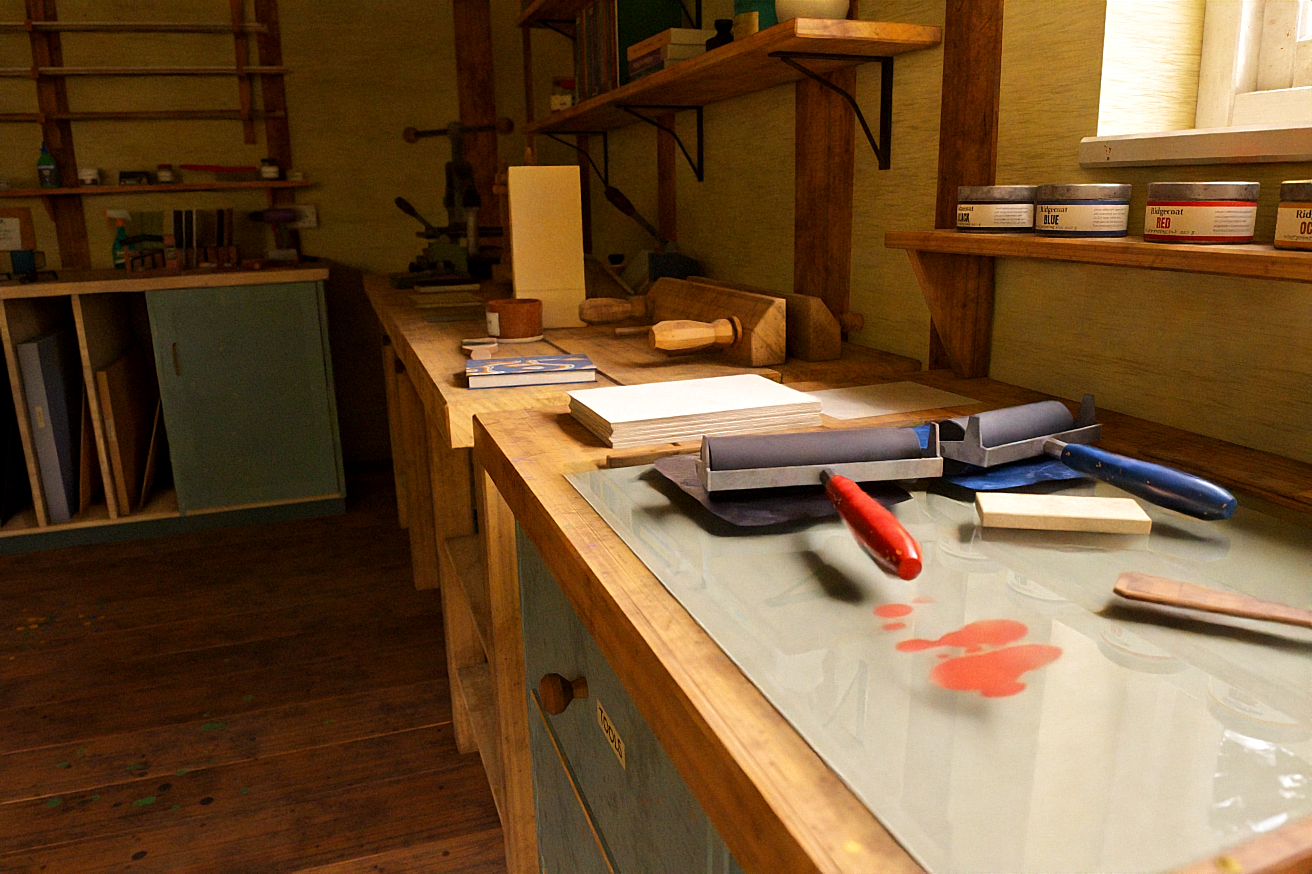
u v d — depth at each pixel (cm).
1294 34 85.9
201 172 354.0
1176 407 85.3
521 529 94.1
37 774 178.5
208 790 174.1
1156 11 89.5
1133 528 54.7
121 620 248.4
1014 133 101.6
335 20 357.5
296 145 363.6
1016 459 64.8
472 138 385.7
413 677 216.6
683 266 171.8
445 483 170.9
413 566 267.0
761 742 36.5
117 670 220.7
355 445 399.9
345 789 174.5
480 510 111.5
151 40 337.2
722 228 179.7
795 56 117.0
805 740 36.6
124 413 314.6
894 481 63.7
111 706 204.3
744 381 96.1
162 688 212.2
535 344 141.0
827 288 142.8
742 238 171.7
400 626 243.3
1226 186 68.2
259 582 273.4
